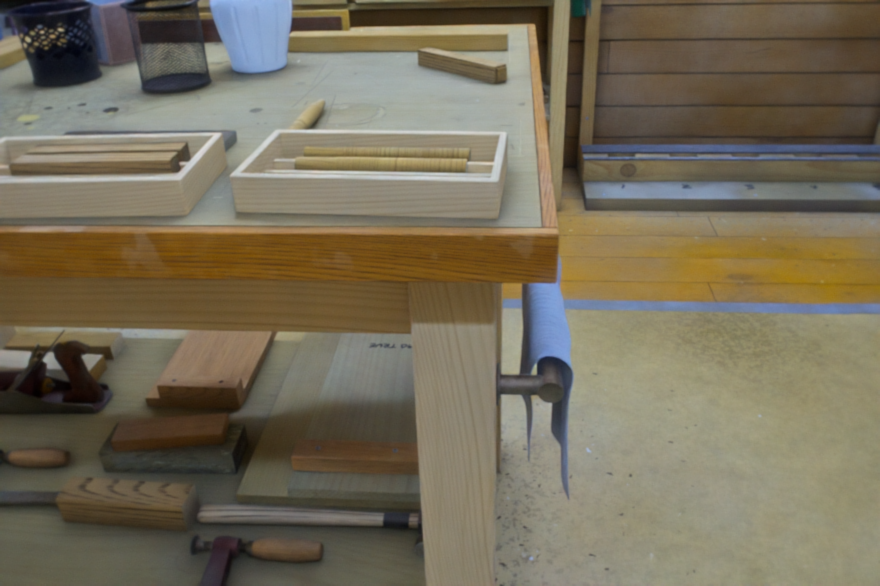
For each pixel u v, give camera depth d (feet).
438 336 2.124
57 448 3.973
